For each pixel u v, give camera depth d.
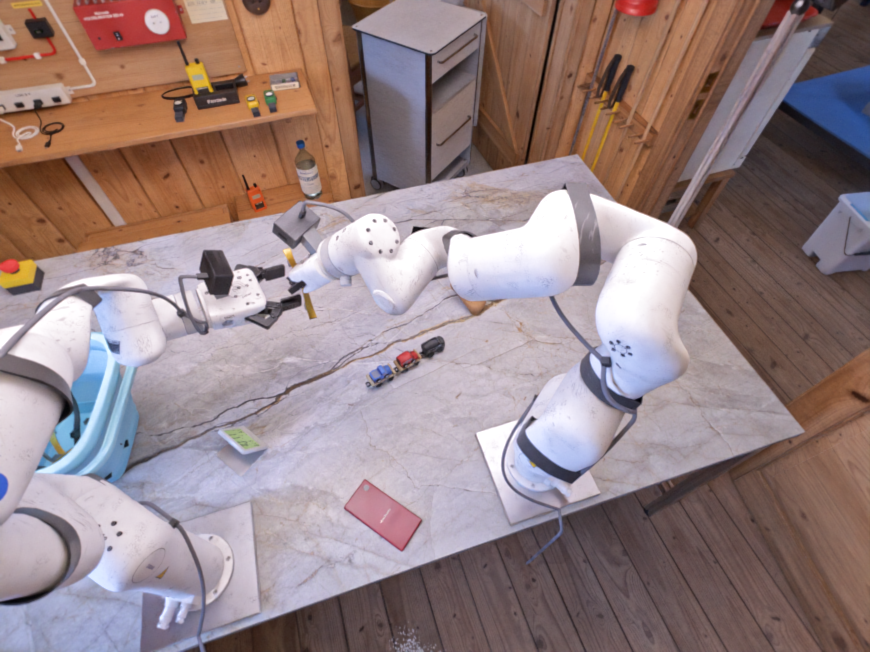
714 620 1.527
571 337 1.196
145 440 1.033
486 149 2.849
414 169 2.459
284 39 1.554
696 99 1.595
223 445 1.027
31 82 1.410
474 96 2.432
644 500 1.742
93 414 0.827
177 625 0.823
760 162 2.927
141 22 1.333
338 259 0.719
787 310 2.258
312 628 1.507
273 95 1.483
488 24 2.381
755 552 1.644
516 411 1.076
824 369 2.071
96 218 1.821
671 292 0.488
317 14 1.529
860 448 1.274
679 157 1.784
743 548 1.651
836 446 1.342
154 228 1.825
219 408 1.078
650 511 1.675
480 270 0.565
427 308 1.248
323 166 1.970
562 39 1.931
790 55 1.836
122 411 0.866
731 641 1.495
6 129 1.407
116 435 0.843
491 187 1.538
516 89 2.327
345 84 1.718
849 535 1.341
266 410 1.075
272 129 1.781
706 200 2.435
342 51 1.626
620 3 1.581
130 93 1.529
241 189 1.928
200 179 1.836
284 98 1.520
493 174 1.577
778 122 3.180
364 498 0.953
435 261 0.733
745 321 2.219
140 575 0.626
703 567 1.615
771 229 2.581
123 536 0.618
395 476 0.989
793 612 1.542
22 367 0.432
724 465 1.259
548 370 1.139
